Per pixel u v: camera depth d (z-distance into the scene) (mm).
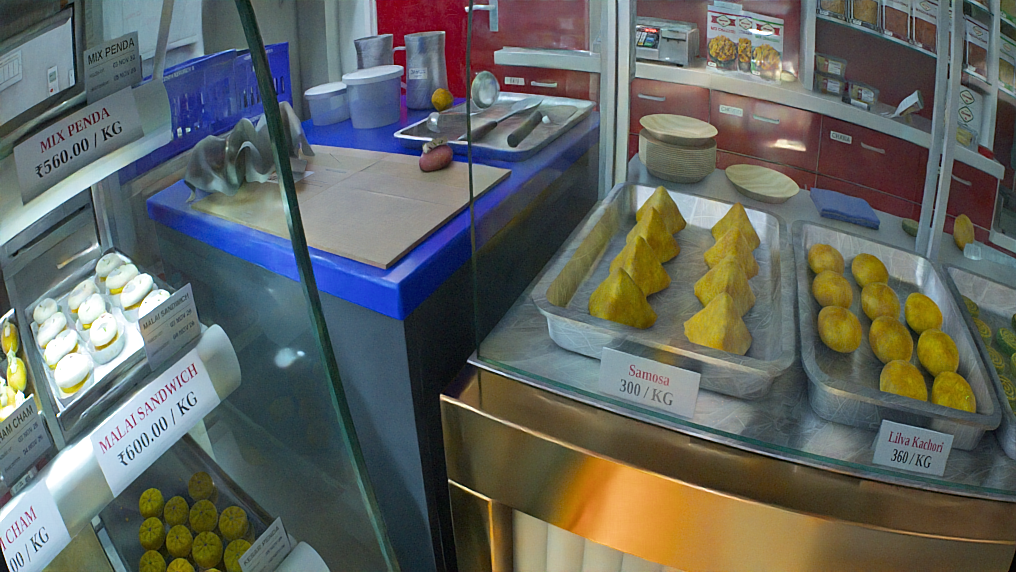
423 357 494
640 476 373
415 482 530
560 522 430
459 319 548
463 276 544
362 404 531
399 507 564
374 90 1054
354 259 477
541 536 508
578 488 407
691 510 360
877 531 283
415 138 753
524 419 423
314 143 854
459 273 535
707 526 358
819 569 317
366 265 470
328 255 489
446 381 541
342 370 529
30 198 235
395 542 598
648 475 370
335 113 1052
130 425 316
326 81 3011
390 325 467
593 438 402
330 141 855
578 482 405
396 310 448
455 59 2383
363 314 482
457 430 453
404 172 670
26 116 242
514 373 473
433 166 661
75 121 279
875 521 287
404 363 474
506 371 475
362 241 500
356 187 632
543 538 510
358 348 503
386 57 1049
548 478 419
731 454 373
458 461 467
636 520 389
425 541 562
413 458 517
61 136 266
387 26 2504
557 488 418
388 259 467
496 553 499
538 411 430
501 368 479
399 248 484
